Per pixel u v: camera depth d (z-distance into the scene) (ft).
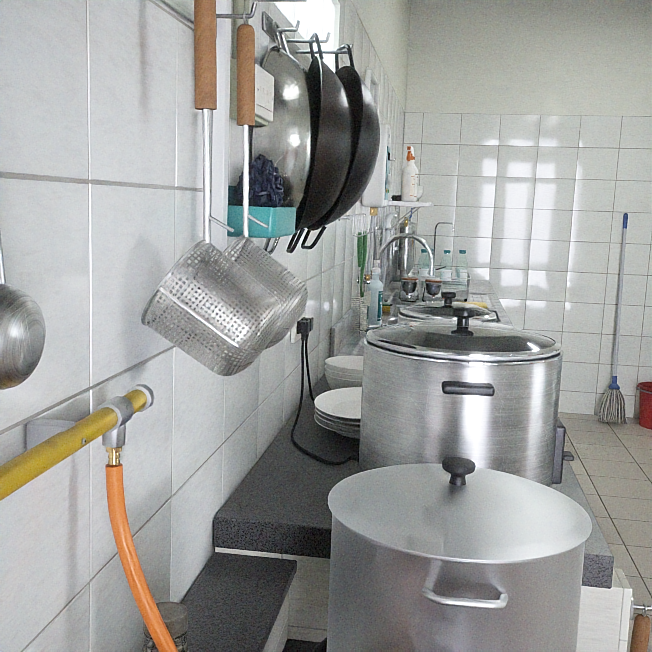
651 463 14.916
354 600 2.985
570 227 17.815
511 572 2.764
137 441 3.115
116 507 2.583
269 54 4.629
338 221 8.352
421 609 2.806
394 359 4.411
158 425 3.340
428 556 2.759
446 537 2.816
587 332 18.073
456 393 4.158
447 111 17.859
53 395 2.418
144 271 3.079
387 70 12.933
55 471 2.462
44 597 2.446
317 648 3.534
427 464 3.532
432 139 17.991
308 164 4.713
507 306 18.255
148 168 3.057
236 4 3.981
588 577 3.977
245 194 3.589
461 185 18.037
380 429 4.536
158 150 3.149
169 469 3.517
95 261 2.646
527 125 17.652
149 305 2.928
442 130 17.933
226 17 3.499
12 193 2.128
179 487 3.666
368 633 2.938
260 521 4.198
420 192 14.185
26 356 1.875
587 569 3.972
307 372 6.422
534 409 4.362
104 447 2.808
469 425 4.273
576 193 17.698
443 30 17.639
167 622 2.854
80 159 2.501
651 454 15.472
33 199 2.235
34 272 2.263
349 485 3.304
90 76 2.540
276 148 4.512
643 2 16.981
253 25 4.473
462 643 2.789
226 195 3.897
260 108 4.104
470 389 4.145
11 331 1.825
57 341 2.422
